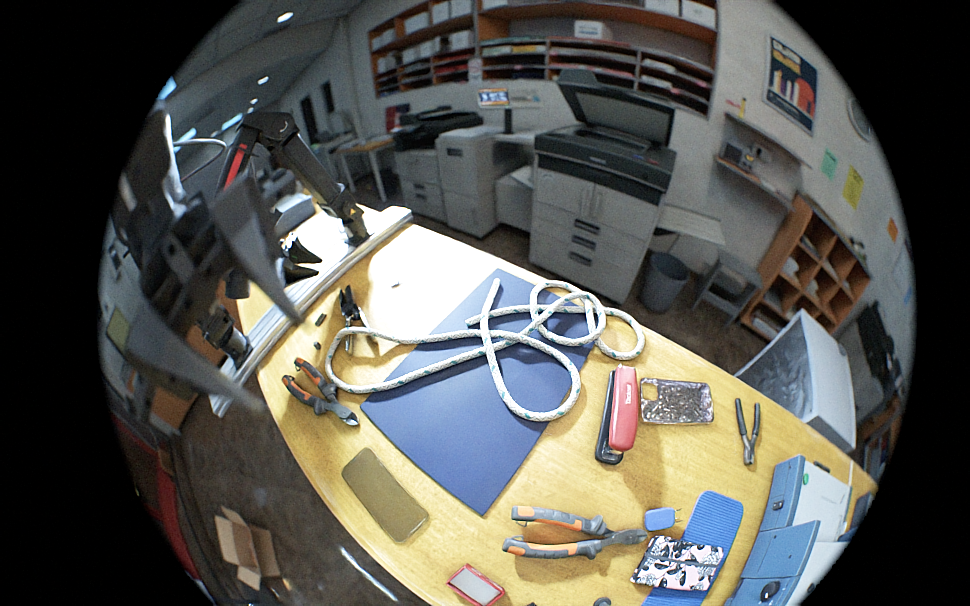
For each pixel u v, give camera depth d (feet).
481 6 3.501
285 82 7.641
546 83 4.782
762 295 3.971
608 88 2.920
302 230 2.376
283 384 1.190
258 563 1.188
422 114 5.604
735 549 0.523
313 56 5.908
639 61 3.179
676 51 3.041
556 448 1.047
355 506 0.826
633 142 4.009
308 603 1.253
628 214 3.815
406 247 1.990
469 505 0.878
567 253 5.189
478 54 4.813
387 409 1.145
